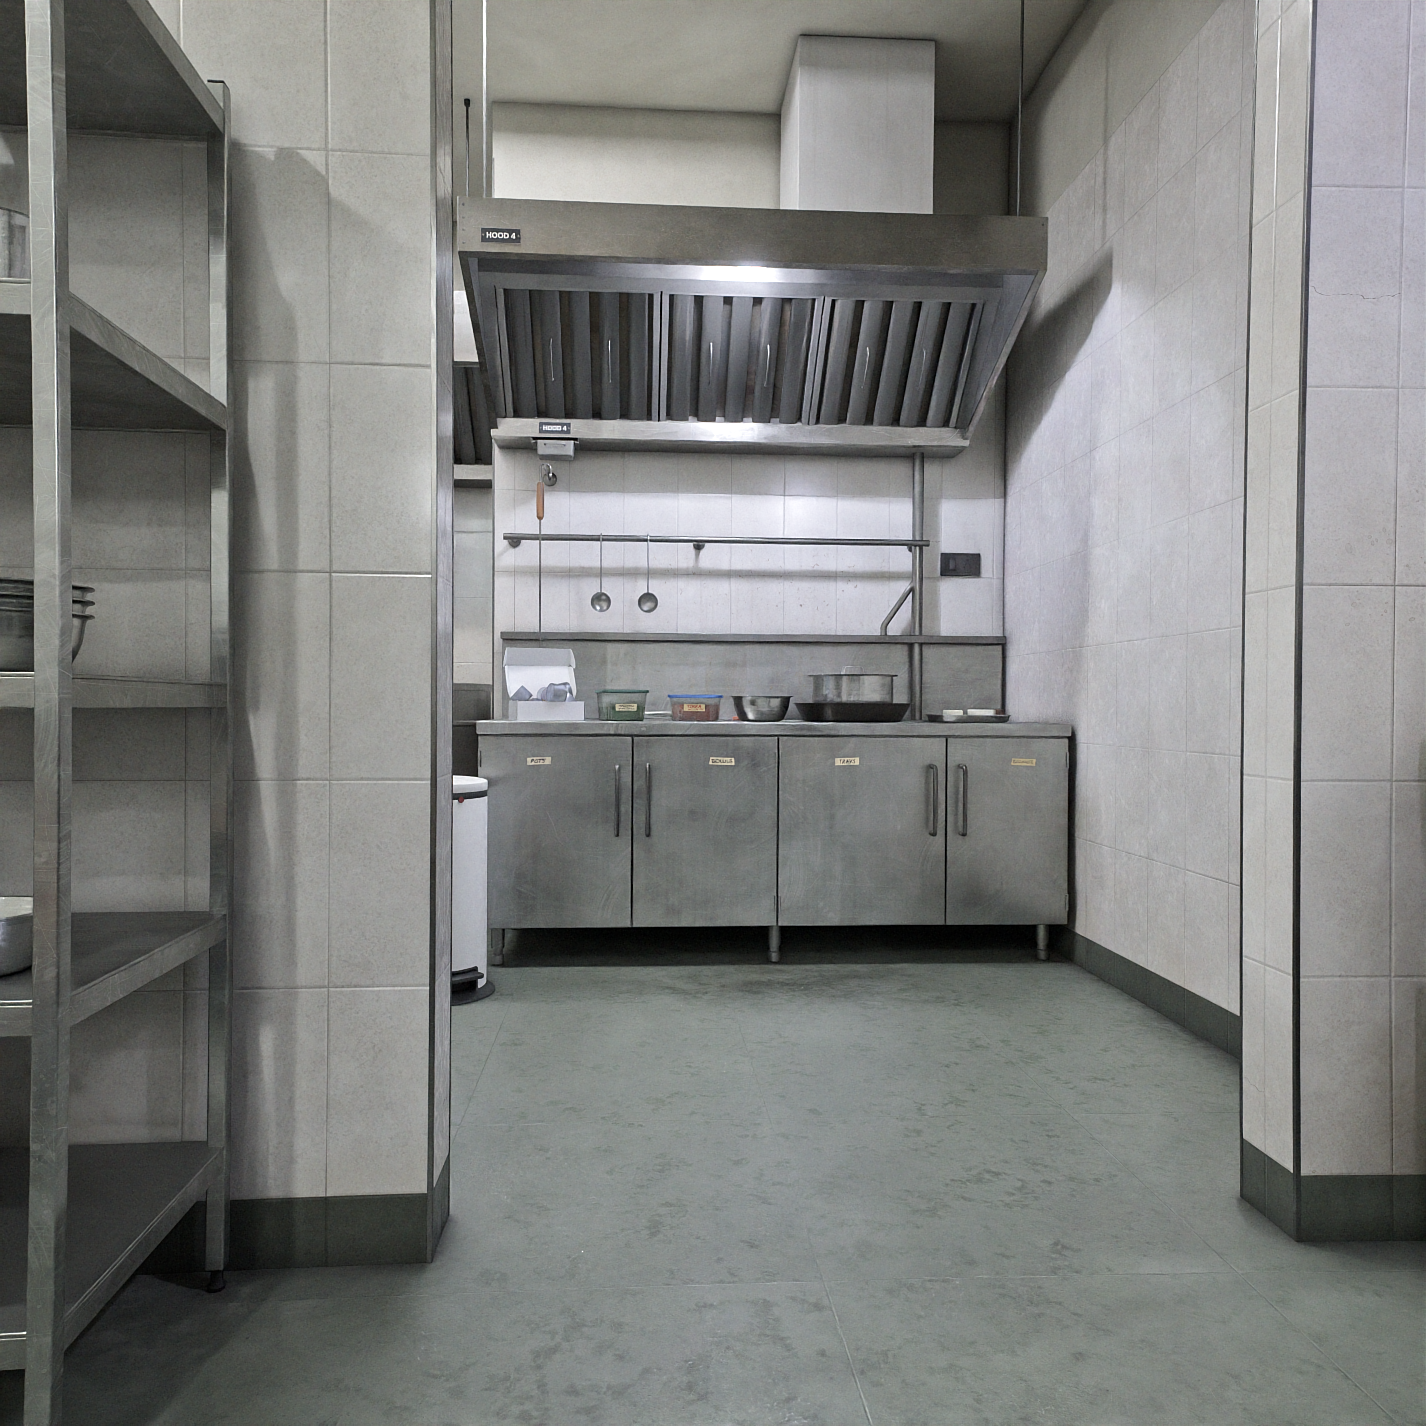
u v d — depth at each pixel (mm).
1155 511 2956
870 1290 1529
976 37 3618
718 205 4064
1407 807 1694
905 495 4120
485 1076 2388
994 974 3321
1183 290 2823
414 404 1588
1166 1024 2819
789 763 3401
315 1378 1332
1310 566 1681
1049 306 3721
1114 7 3258
